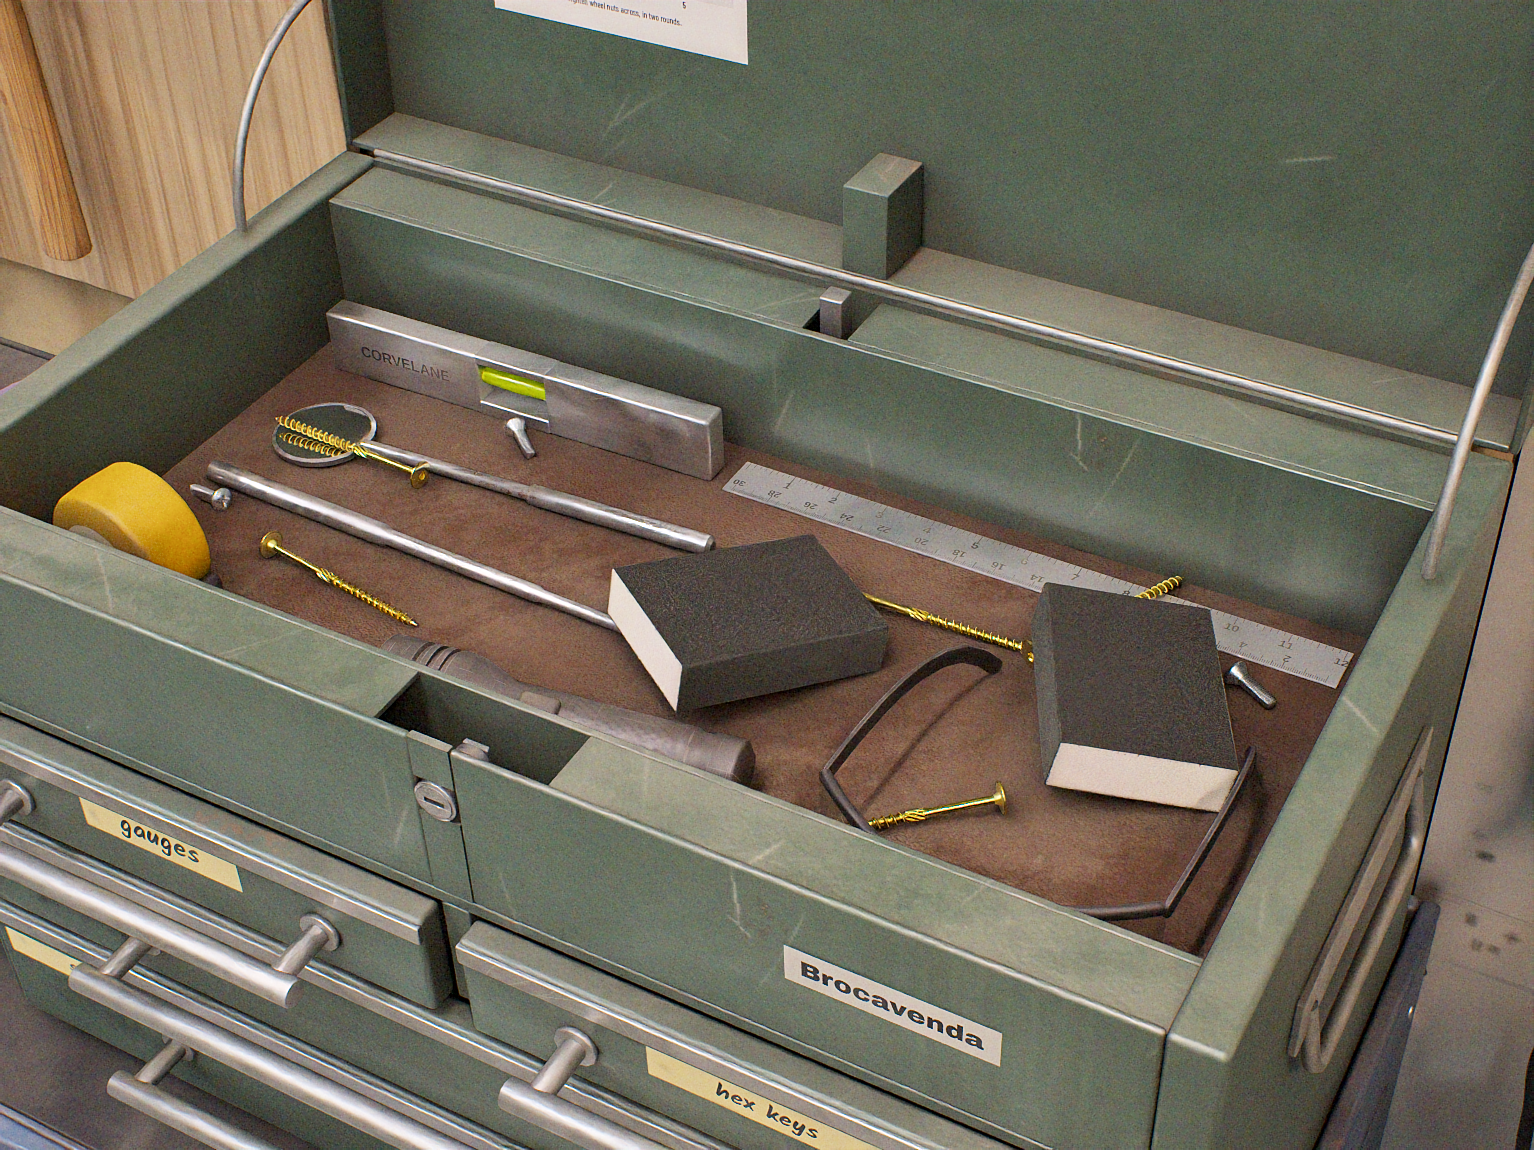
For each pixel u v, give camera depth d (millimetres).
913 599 994
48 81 1316
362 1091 973
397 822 853
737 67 1064
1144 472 973
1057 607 927
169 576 898
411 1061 936
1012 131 1007
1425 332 960
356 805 861
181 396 1079
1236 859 865
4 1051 1109
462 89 1161
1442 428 938
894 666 959
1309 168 944
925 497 1048
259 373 1128
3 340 1394
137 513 954
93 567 904
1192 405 972
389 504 1060
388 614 993
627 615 944
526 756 846
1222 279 996
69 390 1007
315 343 1163
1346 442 947
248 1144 988
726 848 771
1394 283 954
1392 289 956
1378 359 979
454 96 1167
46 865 931
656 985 828
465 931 875
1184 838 874
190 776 913
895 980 751
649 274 1071
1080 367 998
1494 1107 1258
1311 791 779
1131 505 988
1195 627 934
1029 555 1015
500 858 831
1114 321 1011
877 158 1045
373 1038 941
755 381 1059
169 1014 948
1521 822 1125
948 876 757
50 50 1299
